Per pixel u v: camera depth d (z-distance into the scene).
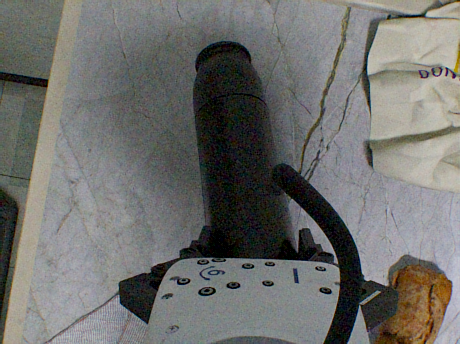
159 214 0.426
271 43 0.430
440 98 0.396
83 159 0.427
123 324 0.421
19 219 1.407
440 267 0.426
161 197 0.427
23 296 0.426
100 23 0.430
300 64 0.429
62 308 0.425
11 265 1.405
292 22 0.430
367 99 0.429
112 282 0.425
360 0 0.420
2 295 1.389
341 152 0.428
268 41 0.430
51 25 0.858
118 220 0.426
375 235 0.426
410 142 0.397
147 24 0.430
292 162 0.428
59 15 0.800
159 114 0.428
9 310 0.426
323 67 0.429
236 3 0.431
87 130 0.428
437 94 0.394
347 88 0.429
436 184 0.405
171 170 0.427
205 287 0.191
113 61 0.429
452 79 0.380
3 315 1.401
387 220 0.427
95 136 0.428
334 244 0.126
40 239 0.426
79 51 0.430
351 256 0.125
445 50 0.403
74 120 0.428
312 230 0.426
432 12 0.403
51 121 0.430
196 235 0.426
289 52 0.430
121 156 0.428
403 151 0.394
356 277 0.126
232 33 0.430
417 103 0.395
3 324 1.401
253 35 0.430
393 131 0.419
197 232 0.426
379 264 0.426
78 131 0.428
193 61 0.429
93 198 0.427
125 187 0.427
